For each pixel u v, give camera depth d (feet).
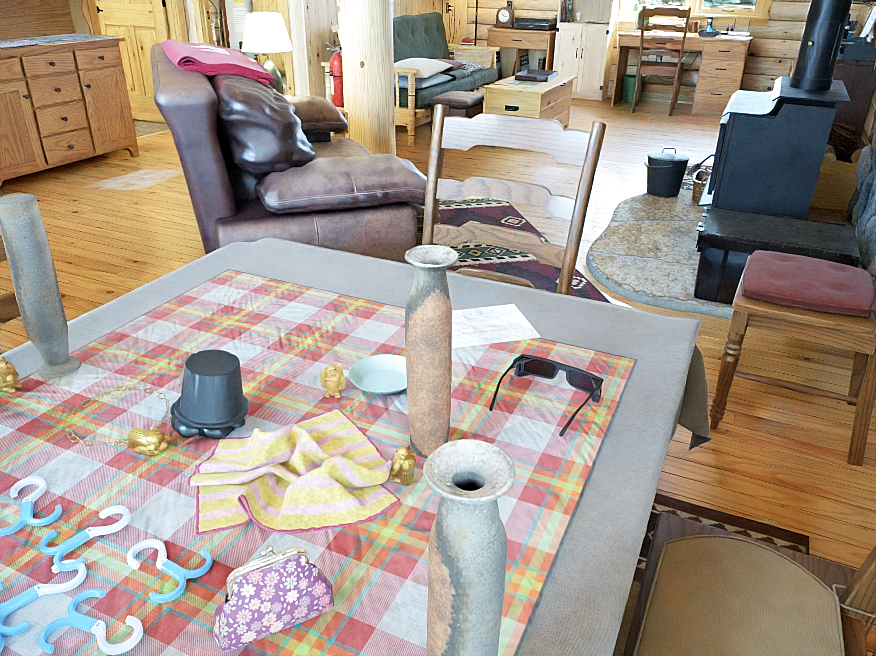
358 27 14.157
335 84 15.261
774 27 23.663
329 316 4.487
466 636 1.788
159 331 4.273
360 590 2.539
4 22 15.322
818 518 6.451
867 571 3.513
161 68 9.035
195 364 3.227
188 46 10.575
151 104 21.190
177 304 4.610
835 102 9.863
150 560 2.650
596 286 11.028
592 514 2.910
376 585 2.560
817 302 6.715
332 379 3.612
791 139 10.223
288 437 3.202
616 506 2.944
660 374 3.899
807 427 7.727
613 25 25.303
